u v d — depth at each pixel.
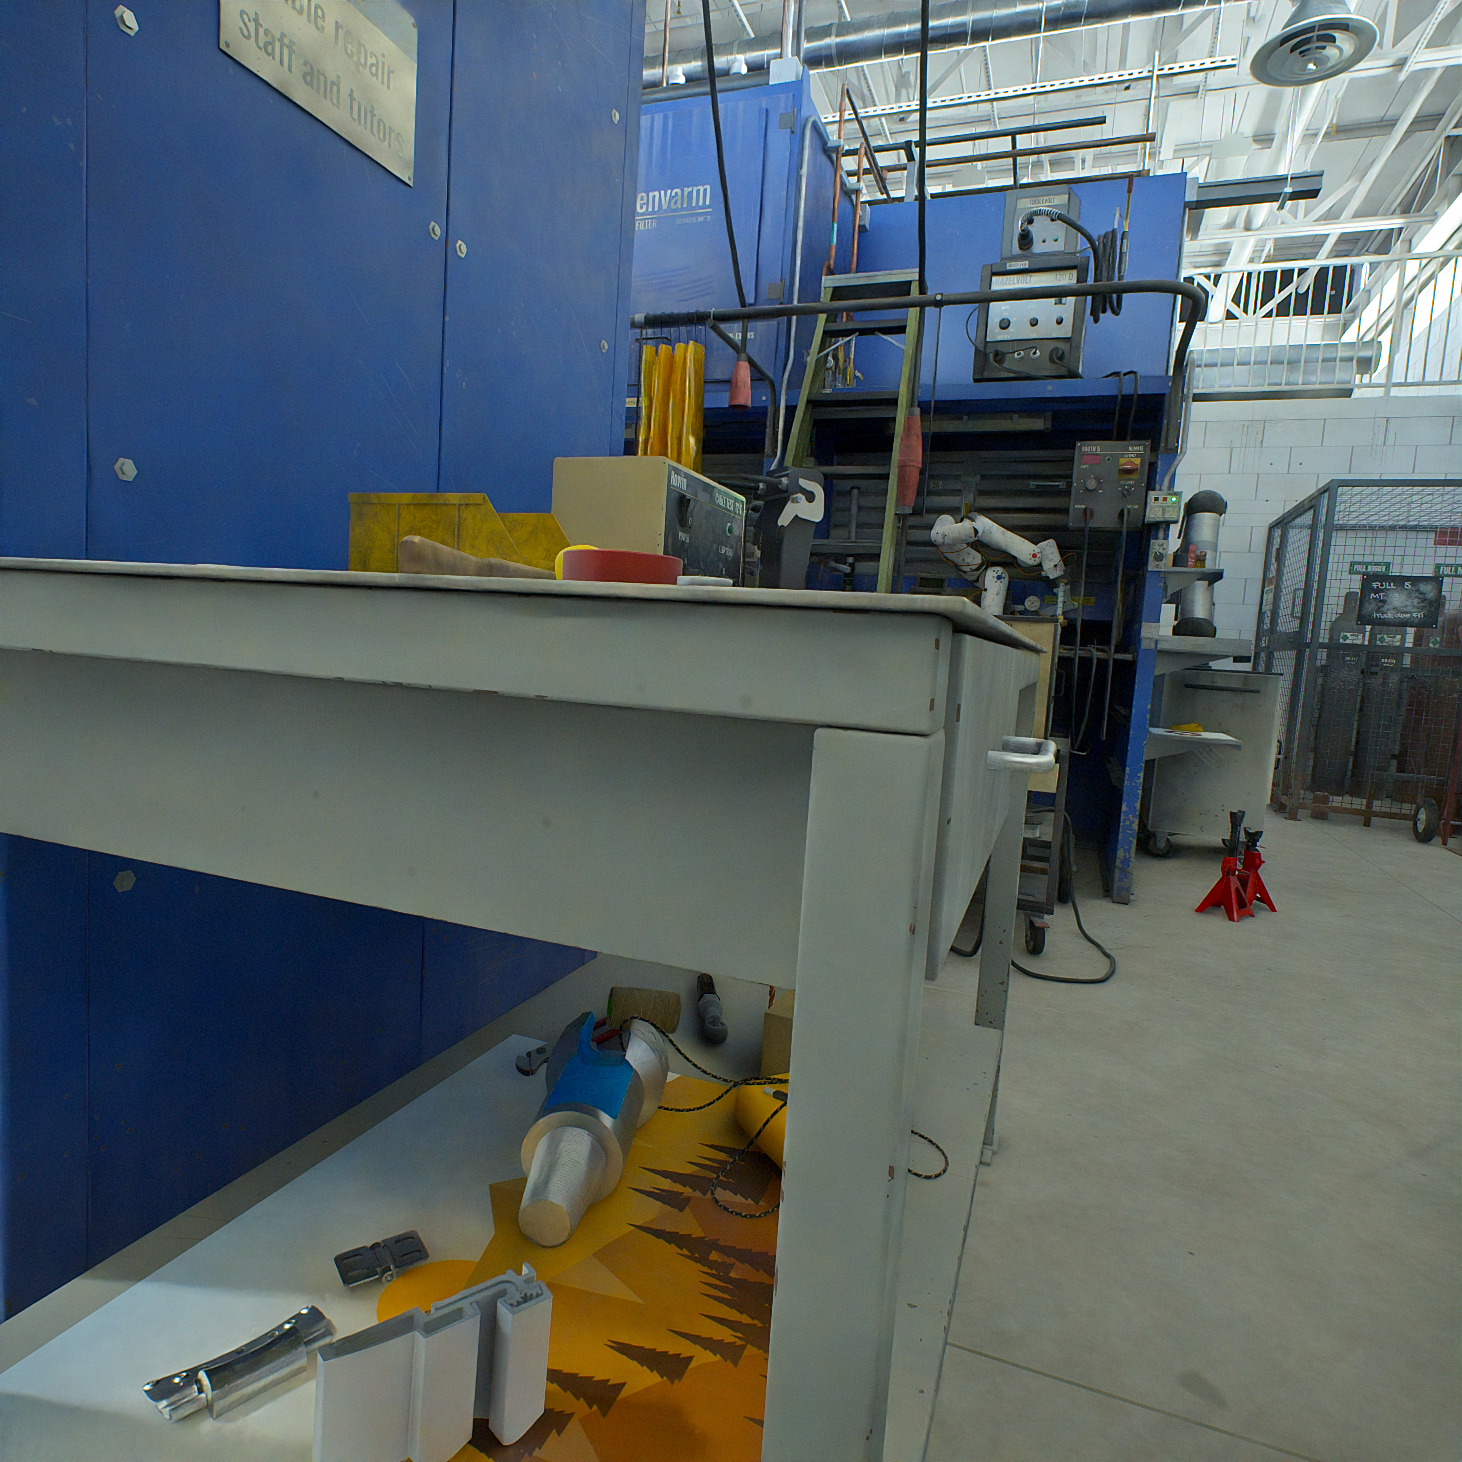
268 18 1.007
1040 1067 1.938
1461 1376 1.142
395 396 1.248
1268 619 6.846
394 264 1.224
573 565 0.468
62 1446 0.687
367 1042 1.316
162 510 0.949
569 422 1.668
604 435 1.792
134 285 0.900
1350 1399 1.094
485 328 1.416
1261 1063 2.029
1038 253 3.413
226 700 0.559
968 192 4.786
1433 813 4.945
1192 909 3.311
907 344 3.364
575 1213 0.900
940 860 0.432
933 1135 1.215
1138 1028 2.182
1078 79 5.021
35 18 0.788
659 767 0.459
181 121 0.929
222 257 0.986
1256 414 7.102
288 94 1.040
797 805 0.434
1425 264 8.959
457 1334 0.687
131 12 0.871
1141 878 3.751
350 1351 0.661
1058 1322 1.191
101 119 0.856
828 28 6.060
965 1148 1.188
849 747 0.381
